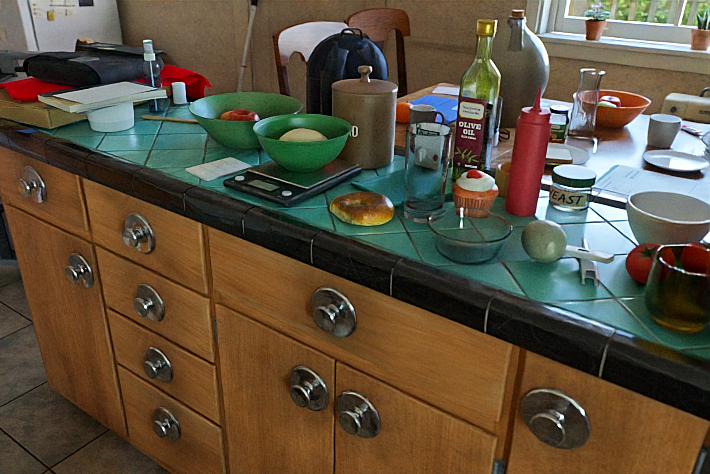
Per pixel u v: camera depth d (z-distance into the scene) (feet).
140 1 14.599
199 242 3.765
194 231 3.754
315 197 3.588
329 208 3.464
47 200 4.731
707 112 7.986
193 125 4.821
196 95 5.736
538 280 2.782
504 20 9.704
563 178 3.393
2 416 6.211
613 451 2.556
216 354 4.158
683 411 2.268
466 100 3.590
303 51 8.217
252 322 3.735
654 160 5.837
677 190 5.211
